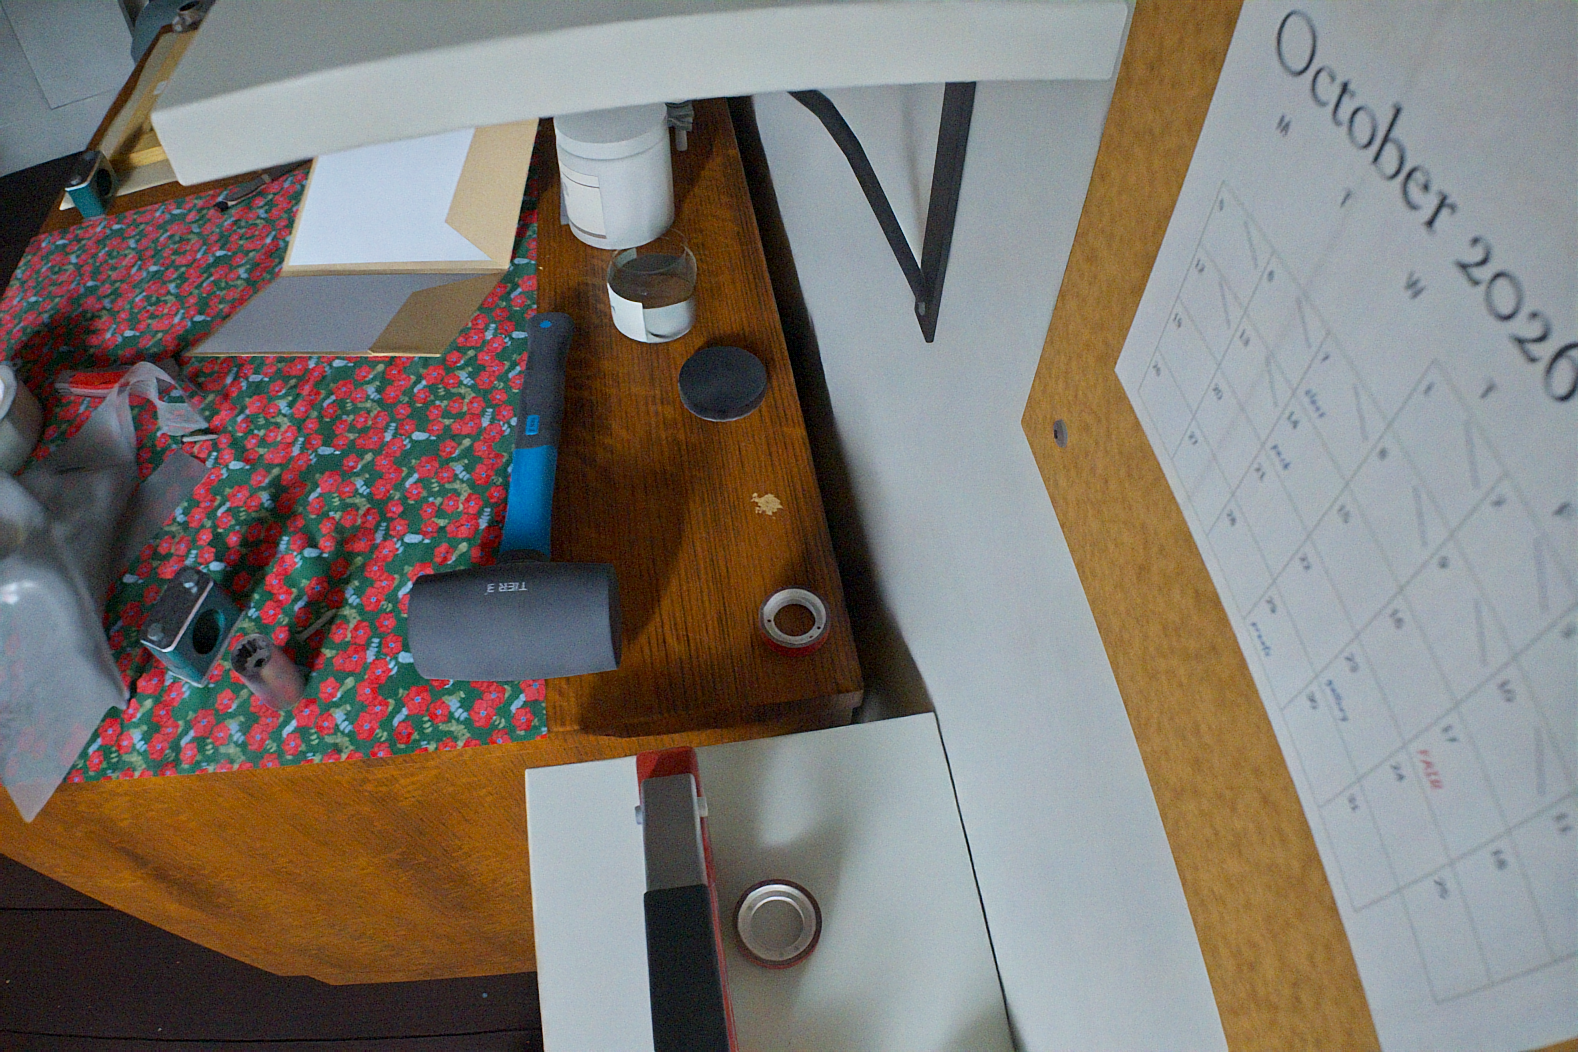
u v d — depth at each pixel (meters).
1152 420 0.202
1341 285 0.132
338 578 0.604
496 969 1.235
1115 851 0.286
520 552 0.560
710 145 0.861
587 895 0.457
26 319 0.765
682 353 0.711
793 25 0.197
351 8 0.203
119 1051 1.164
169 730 0.542
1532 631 0.101
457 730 0.547
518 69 0.195
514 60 0.193
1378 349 0.126
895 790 0.487
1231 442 0.171
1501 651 0.107
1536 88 0.085
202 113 0.185
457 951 1.107
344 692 0.559
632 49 0.196
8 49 2.132
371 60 0.187
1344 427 0.137
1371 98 0.116
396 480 0.648
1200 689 0.199
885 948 0.442
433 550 0.616
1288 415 0.152
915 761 0.495
